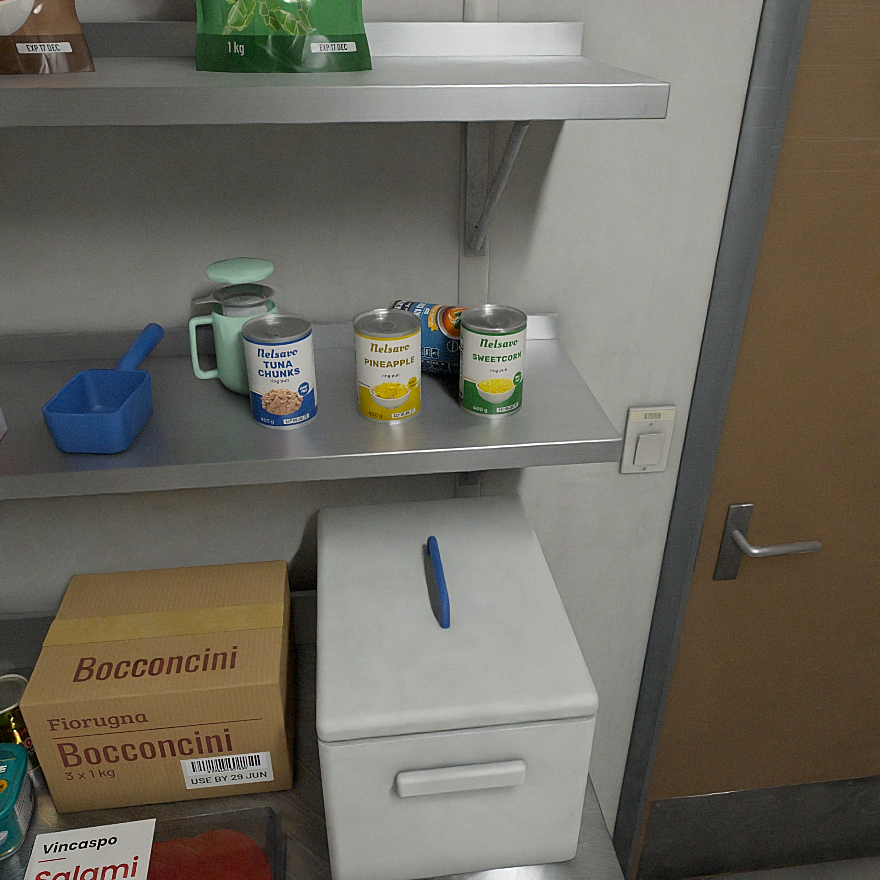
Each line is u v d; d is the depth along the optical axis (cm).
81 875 89.7
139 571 115.3
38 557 122.0
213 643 102.9
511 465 88.6
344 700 84.4
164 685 96.8
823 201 110.3
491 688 86.0
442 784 85.9
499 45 93.8
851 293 117.9
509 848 95.7
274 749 103.1
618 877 97.2
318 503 123.6
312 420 91.6
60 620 106.3
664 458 126.6
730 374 121.0
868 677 161.1
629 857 179.8
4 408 94.0
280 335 85.9
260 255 103.8
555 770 89.7
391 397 89.6
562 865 98.4
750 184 106.7
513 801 91.4
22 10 70.7
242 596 110.8
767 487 133.8
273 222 101.9
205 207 100.0
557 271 110.0
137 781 102.7
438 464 87.3
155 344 99.1
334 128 97.4
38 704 94.3
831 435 130.2
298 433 89.3
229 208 100.4
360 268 106.3
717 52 98.7
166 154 96.4
